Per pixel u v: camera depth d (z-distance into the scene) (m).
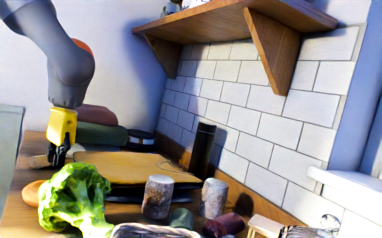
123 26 1.293
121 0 1.265
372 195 0.506
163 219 0.653
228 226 0.616
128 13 1.292
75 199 0.501
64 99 0.768
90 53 0.790
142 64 1.376
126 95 1.369
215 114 1.009
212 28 0.868
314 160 0.635
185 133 1.189
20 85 1.140
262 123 0.795
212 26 0.843
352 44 0.592
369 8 0.583
